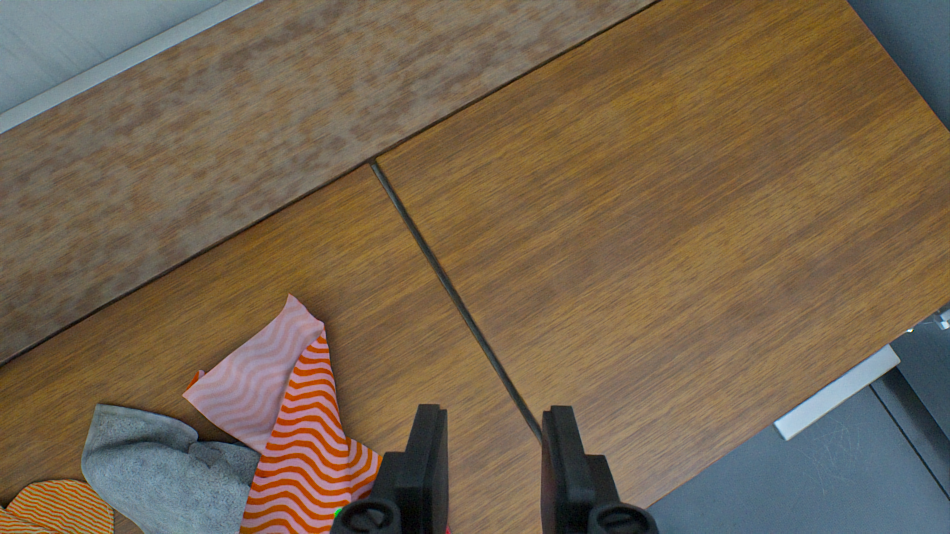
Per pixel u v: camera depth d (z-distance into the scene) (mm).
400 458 140
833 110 609
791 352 562
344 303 556
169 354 542
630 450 540
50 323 543
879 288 576
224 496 475
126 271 554
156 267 556
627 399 549
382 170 582
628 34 617
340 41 604
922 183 598
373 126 589
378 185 578
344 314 554
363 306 556
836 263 579
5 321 542
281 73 596
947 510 1145
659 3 625
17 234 557
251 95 590
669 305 566
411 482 116
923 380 1066
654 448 541
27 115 579
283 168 578
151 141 578
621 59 611
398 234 570
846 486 1147
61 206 563
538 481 533
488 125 593
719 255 577
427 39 608
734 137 600
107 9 545
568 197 582
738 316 566
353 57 602
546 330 558
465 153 587
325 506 502
